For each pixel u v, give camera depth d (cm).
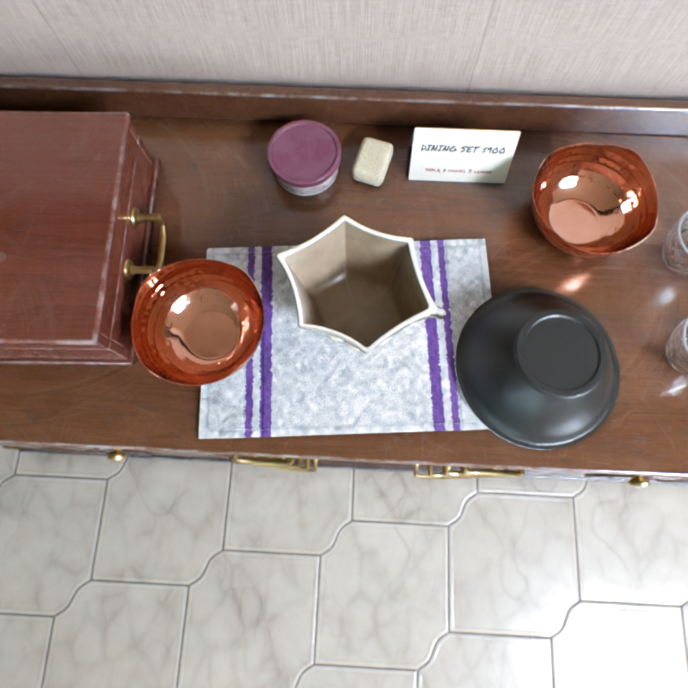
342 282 63.3
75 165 57.6
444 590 130.3
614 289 64.0
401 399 60.2
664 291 63.9
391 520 134.8
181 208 67.5
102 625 128.8
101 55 65.9
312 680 125.2
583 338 55.2
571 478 128.6
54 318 52.9
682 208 66.9
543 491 136.4
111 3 58.4
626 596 129.6
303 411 59.9
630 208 64.3
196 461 139.2
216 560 132.6
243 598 130.2
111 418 60.3
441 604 129.4
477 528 134.1
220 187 68.3
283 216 67.1
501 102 65.6
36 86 66.8
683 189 67.6
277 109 68.5
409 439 59.4
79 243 55.1
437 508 135.5
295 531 134.3
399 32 60.3
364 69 65.9
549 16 57.3
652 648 126.4
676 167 68.5
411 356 61.6
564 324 55.6
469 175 67.4
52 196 56.6
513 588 130.3
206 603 129.9
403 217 66.9
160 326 60.7
